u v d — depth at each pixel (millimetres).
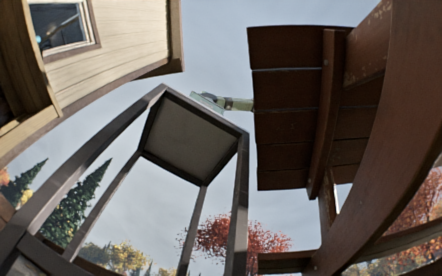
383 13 232
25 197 27583
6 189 10718
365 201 299
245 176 522
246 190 479
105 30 1902
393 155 223
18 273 270
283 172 774
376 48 282
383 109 247
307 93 581
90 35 1682
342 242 376
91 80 1764
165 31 3658
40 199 181
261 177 801
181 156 846
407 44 167
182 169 892
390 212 217
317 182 674
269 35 499
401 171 202
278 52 523
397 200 204
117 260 35832
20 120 848
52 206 201
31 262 728
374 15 260
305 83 564
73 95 1509
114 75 2178
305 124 642
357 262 686
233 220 397
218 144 787
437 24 108
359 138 652
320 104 576
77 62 1511
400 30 173
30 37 612
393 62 205
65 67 1359
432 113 142
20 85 790
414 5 132
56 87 1285
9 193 10917
